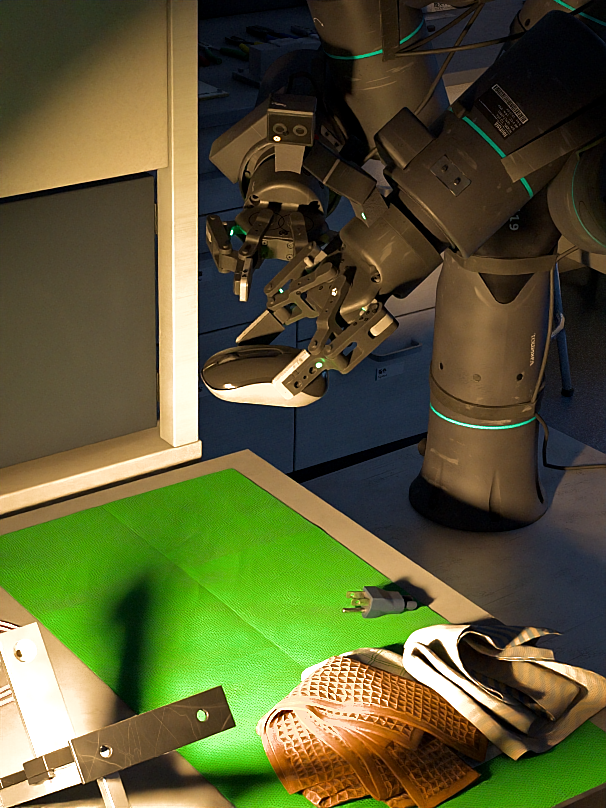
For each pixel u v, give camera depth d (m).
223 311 3.339
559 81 1.412
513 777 1.401
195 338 1.862
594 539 2.031
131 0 1.684
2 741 1.429
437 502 2.071
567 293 4.732
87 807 1.357
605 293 4.738
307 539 1.727
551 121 1.416
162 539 1.720
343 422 3.613
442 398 2.015
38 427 1.828
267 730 1.407
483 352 1.969
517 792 1.384
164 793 1.374
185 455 1.910
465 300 1.953
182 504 1.785
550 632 1.543
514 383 1.988
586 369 4.295
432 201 1.416
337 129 1.732
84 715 1.463
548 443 2.247
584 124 1.392
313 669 1.479
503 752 1.429
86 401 1.850
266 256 1.624
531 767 1.413
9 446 1.816
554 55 1.416
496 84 1.426
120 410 1.879
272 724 1.410
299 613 1.607
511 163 1.413
